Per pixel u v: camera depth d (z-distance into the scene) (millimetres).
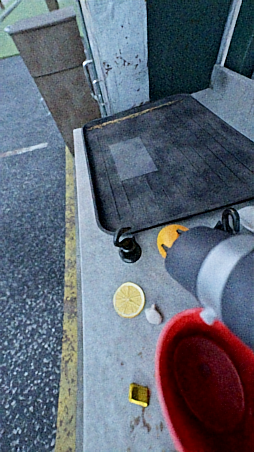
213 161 437
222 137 484
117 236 273
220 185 388
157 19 670
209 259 142
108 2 498
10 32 1302
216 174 409
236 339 193
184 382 220
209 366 223
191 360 229
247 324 113
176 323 185
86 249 359
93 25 518
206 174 415
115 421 220
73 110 1692
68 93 1590
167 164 462
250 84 506
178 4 660
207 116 547
